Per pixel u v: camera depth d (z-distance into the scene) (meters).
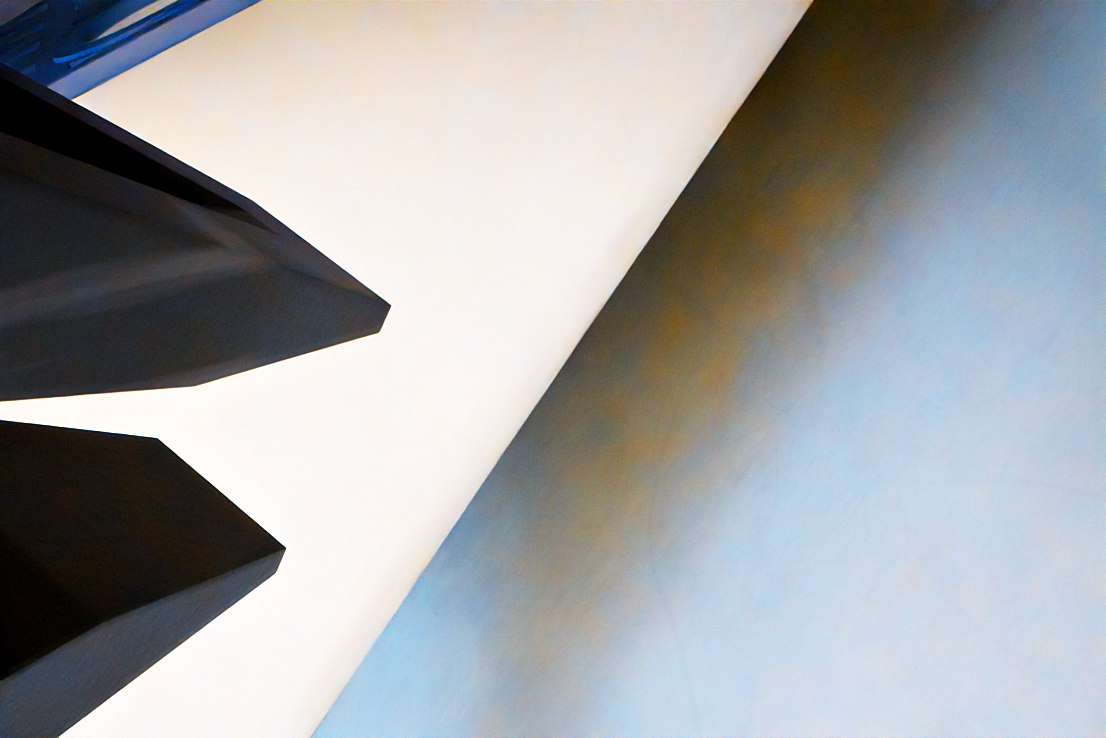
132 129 0.503
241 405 0.525
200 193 0.119
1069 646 0.438
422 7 0.502
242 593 0.128
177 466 0.132
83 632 0.115
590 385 0.768
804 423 0.601
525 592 0.719
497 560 0.758
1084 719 0.421
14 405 0.519
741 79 0.518
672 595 0.618
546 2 0.505
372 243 0.517
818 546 0.556
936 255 0.582
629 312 0.773
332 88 0.506
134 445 0.132
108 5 0.434
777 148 0.730
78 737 0.544
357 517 0.536
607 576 0.666
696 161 0.525
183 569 0.123
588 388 0.769
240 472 0.530
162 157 0.120
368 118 0.509
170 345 0.107
